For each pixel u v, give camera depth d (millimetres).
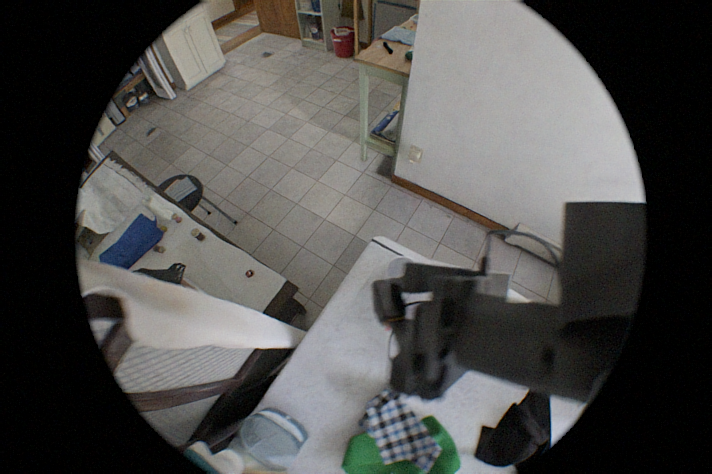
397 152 1689
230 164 1973
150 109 2419
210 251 794
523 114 989
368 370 448
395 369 155
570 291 116
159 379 222
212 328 211
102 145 2204
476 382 434
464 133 1233
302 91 2420
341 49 2628
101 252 792
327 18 2498
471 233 1659
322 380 441
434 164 1514
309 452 385
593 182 1017
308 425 406
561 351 117
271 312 707
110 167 992
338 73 2569
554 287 1474
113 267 140
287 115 2244
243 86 2507
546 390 123
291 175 1906
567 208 123
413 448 375
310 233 1671
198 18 2074
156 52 2139
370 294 514
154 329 148
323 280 1520
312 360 458
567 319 111
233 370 397
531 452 349
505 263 1556
